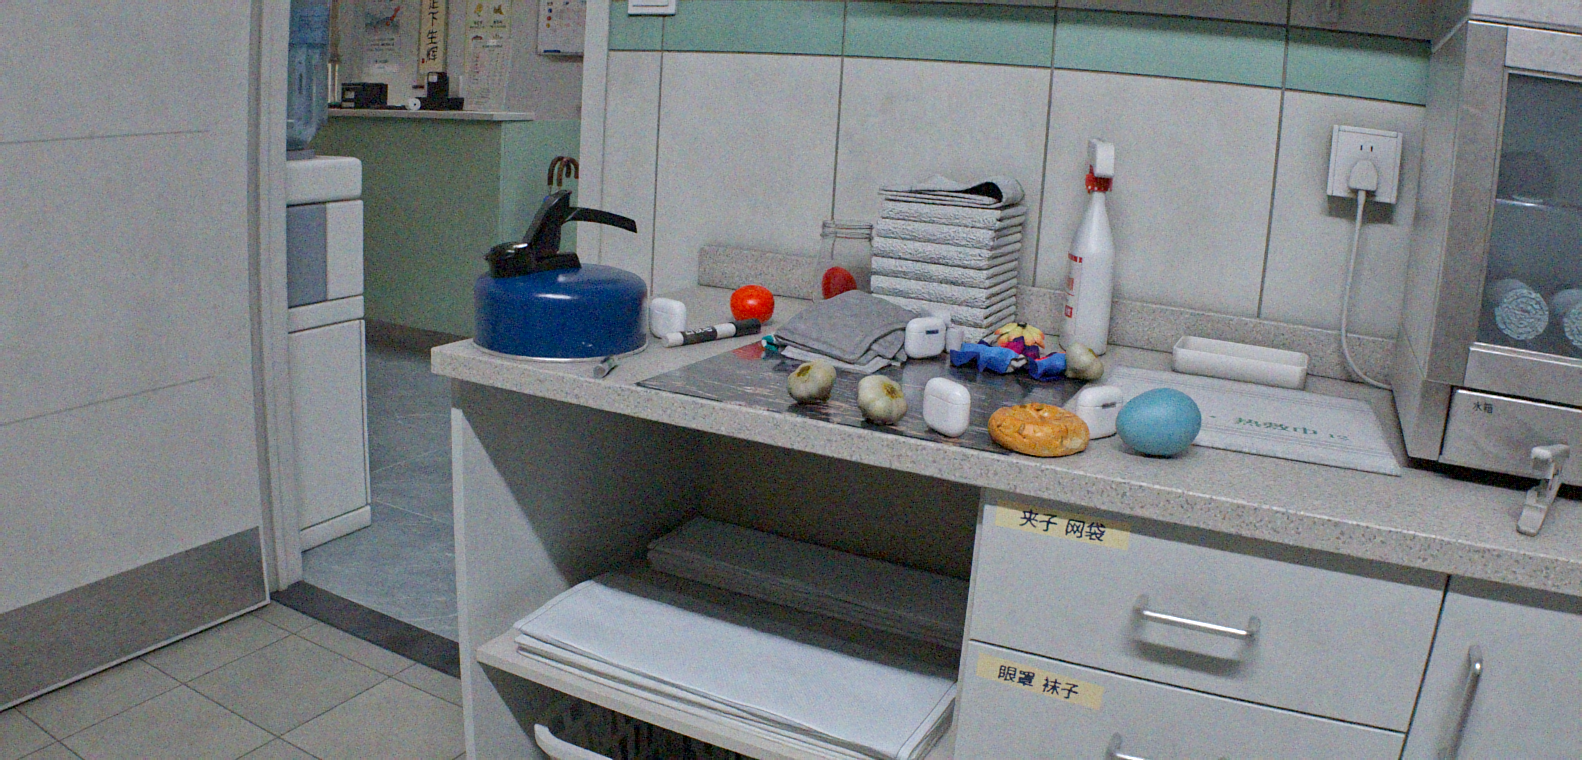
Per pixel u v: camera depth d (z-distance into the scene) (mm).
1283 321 1368
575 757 1343
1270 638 881
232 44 2060
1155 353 1417
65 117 1764
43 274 1781
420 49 7164
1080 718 970
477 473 1297
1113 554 931
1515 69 837
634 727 1604
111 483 1973
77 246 1835
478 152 4499
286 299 2380
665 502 1701
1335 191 1279
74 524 1905
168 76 1944
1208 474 925
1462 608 805
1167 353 1422
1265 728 895
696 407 1072
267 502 2402
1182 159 1390
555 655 1291
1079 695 966
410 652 2241
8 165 1680
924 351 1282
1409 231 1276
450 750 1908
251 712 1941
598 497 1535
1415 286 1107
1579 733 772
